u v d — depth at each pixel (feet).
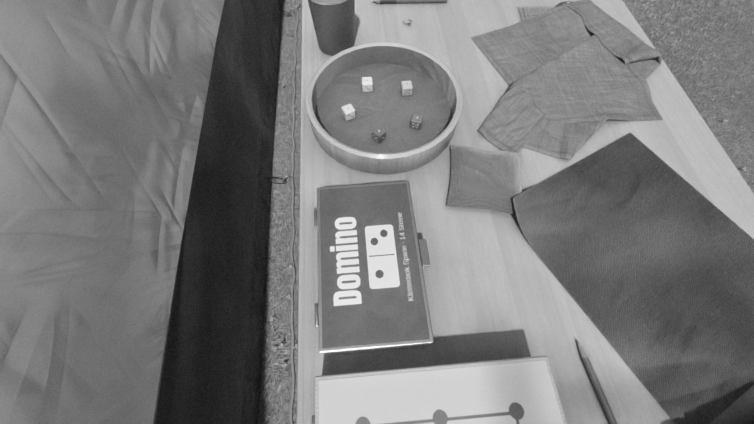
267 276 3.625
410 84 1.603
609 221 1.357
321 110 1.605
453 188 1.386
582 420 1.058
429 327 1.080
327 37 1.700
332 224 1.244
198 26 2.856
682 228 1.340
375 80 1.690
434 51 1.820
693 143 1.531
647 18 5.482
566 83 1.690
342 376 0.987
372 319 1.092
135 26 2.150
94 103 1.757
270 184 4.102
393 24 1.923
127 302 1.744
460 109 1.456
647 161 1.484
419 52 1.624
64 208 1.498
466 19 1.937
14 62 1.413
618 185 1.431
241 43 3.662
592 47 1.787
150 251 1.961
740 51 5.116
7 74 1.379
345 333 1.073
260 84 4.120
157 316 1.924
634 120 1.587
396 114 1.590
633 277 1.254
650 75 1.725
